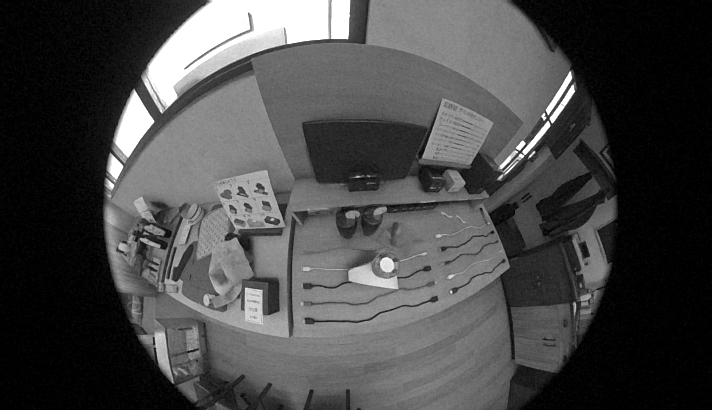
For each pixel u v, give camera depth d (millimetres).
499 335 608
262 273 371
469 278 420
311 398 335
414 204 552
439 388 405
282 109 236
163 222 325
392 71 192
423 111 284
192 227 396
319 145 300
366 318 346
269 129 304
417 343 737
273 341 649
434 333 778
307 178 472
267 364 496
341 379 532
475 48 109
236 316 258
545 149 408
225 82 134
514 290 754
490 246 505
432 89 224
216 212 465
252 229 431
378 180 411
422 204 556
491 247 501
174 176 255
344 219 377
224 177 400
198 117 160
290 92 205
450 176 459
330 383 496
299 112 256
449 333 759
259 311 247
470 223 578
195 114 147
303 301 358
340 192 444
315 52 140
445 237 526
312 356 637
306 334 295
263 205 393
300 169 428
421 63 168
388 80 212
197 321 443
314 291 383
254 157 374
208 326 495
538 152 491
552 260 384
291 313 354
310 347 684
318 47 132
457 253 485
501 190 1031
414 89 230
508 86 162
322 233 503
